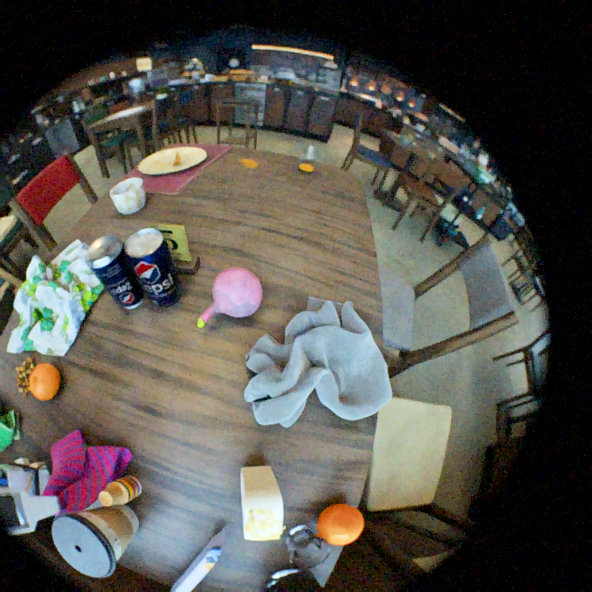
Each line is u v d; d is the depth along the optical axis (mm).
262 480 198
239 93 2198
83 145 2671
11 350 293
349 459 253
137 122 1276
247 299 287
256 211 454
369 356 292
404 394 1014
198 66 1819
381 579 216
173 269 291
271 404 228
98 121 1330
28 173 1888
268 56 3202
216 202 466
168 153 591
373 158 1488
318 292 365
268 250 401
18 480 132
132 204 426
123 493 190
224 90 2062
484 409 929
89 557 101
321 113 2099
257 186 505
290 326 312
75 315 303
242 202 468
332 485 238
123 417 270
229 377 301
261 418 231
